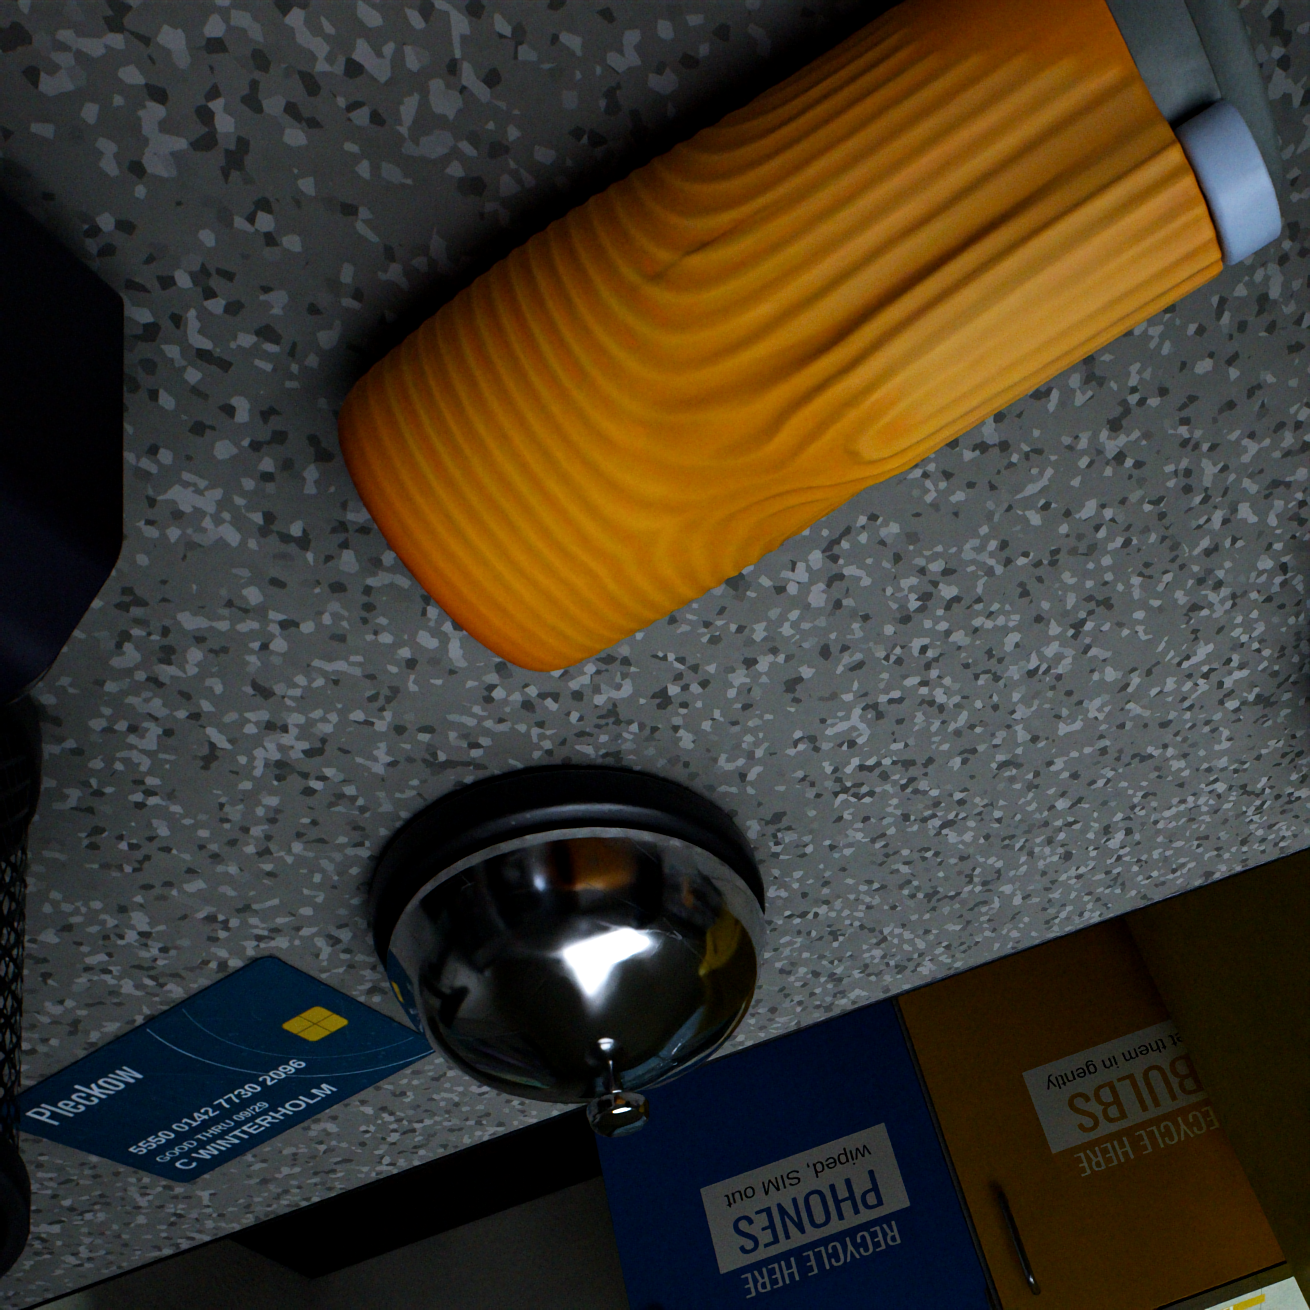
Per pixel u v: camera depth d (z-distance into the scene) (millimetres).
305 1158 360
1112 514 264
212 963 288
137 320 180
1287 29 196
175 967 285
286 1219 2005
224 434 197
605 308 164
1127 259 158
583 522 176
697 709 272
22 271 150
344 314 188
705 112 182
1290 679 323
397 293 188
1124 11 153
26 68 154
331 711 244
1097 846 356
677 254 162
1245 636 305
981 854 343
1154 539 272
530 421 168
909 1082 1665
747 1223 1611
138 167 166
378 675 241
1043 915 376
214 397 192
